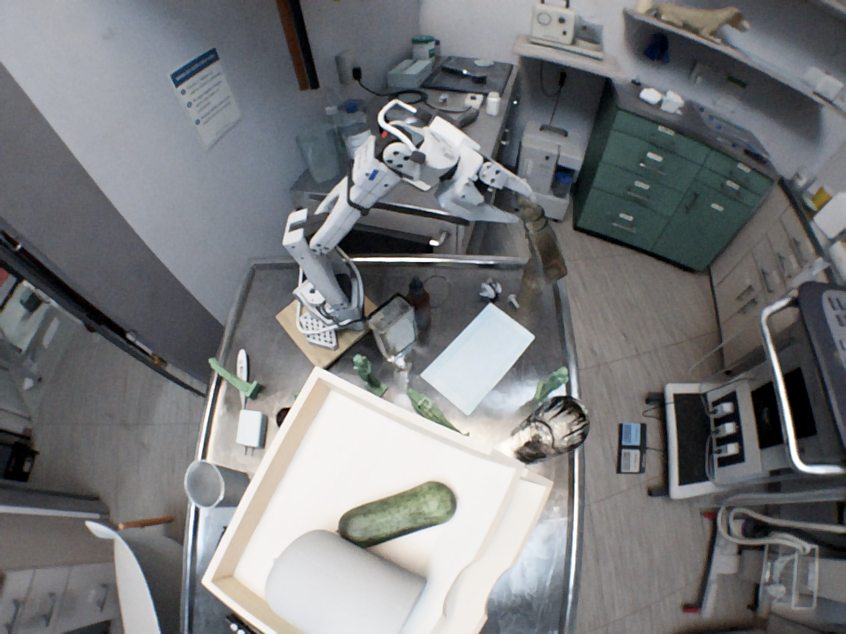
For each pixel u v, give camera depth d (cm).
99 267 41.7
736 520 83.5
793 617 50.9
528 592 36.1
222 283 78.1
